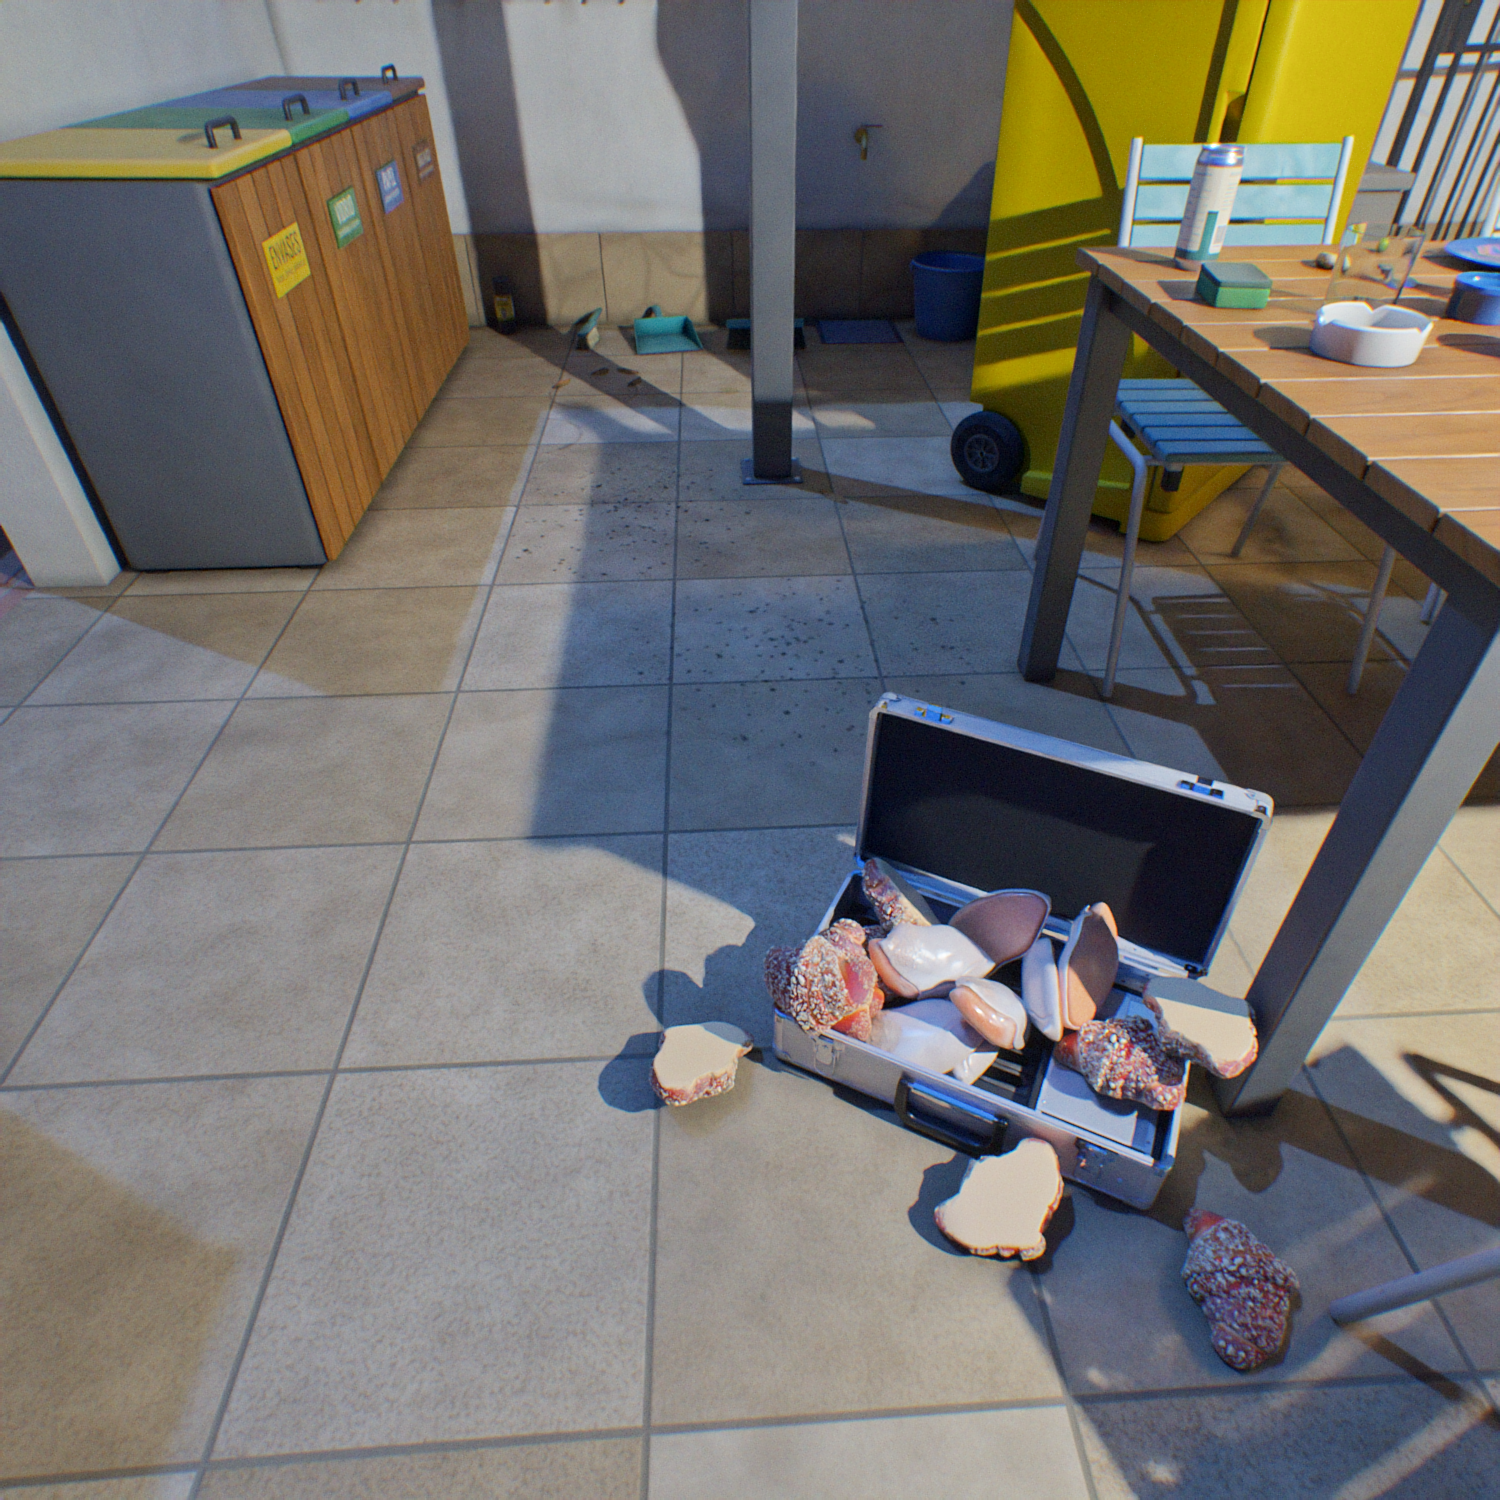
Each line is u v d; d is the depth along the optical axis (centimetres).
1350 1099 116.5
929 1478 87.2
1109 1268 101.3
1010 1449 88.9
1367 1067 119.9
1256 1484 87.0
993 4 315.9
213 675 186.2
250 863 147.1
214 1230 104.3
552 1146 111.8
